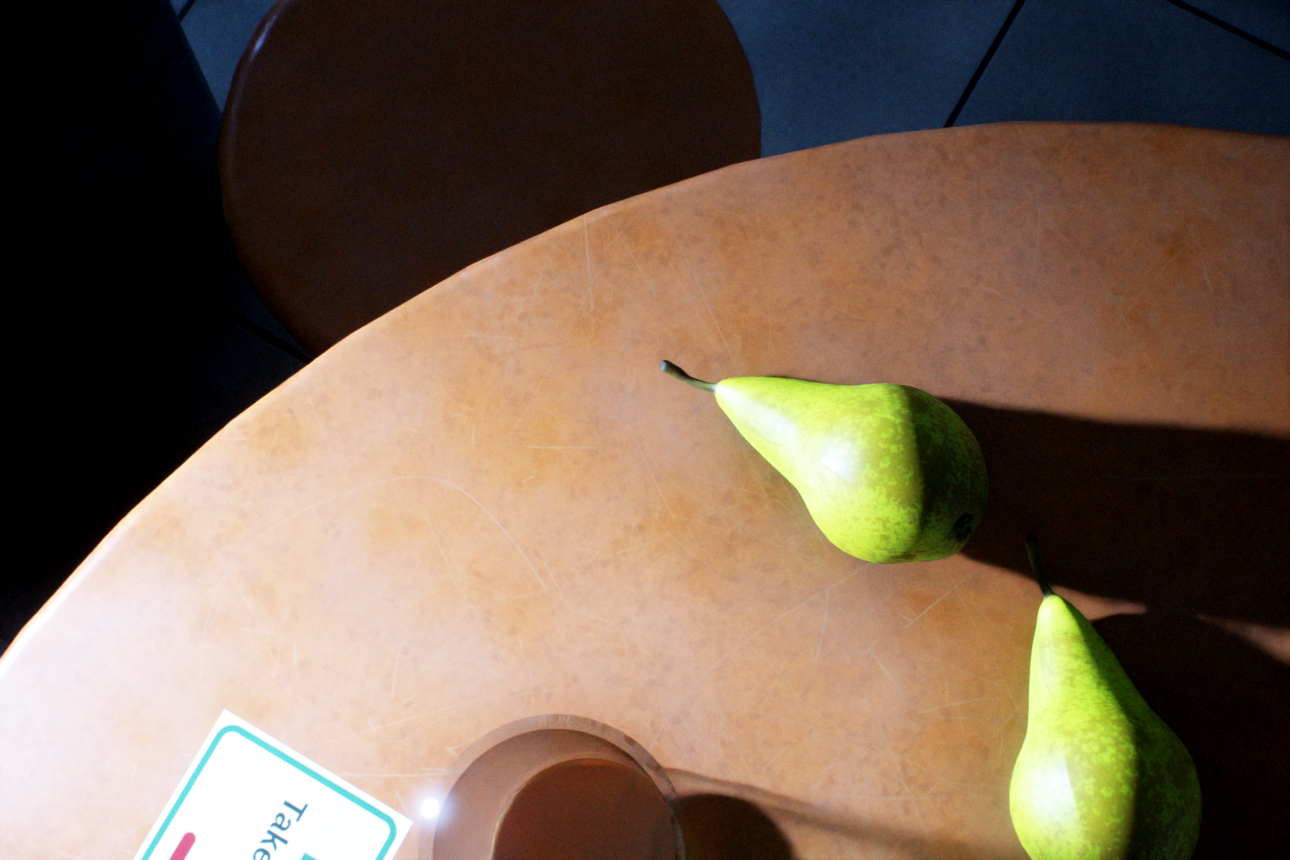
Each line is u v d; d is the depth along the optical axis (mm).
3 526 1195
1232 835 581
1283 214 630
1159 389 618
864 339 628
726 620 607
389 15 1003
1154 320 623
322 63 998
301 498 626
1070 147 640
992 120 1444
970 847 585
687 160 971
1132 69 1447
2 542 1208
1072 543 607
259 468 629
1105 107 1441
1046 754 545
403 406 632
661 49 988
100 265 1236
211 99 1283
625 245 641
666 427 624
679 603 610
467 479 624
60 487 1263
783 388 598
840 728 597
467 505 622
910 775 592
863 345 627
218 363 1433
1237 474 609
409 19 1002
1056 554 606
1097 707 551
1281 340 619
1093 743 538
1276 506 606
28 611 1393
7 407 1175
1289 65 1440
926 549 564
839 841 588
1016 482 613
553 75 990
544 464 624
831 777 593
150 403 1415
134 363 1355
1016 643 600
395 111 990
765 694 601
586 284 638
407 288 964
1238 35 1449
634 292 637
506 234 969
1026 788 547
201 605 619
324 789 601
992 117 1444
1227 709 591
